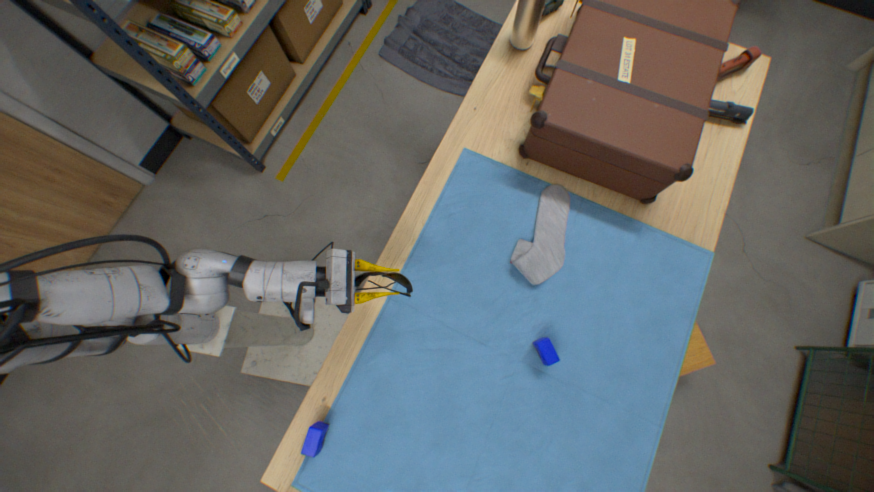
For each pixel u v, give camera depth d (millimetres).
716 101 842
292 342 1408
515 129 871
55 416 1505
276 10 1448
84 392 1528
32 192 1358
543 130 727
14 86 1191
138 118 1596
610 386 724
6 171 1264
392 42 1942
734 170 845
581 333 750
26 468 1456
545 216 806
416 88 1907
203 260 508
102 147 1512
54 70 1266
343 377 729
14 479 1446
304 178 1776
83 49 1303
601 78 730
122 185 1658
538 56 924
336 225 1716
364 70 1934
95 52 1334
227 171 1785
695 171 844
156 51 1196
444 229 806
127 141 1594
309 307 551
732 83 905
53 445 1477
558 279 778
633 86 725
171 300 476
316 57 1811
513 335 749
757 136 1839
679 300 768
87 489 1438
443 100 1889
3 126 1208
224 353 1569
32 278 369
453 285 775
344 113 1868
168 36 1283
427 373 730
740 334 1593
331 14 1845
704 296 1634
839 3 2018
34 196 1369
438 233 804
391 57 1945
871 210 1452
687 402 1522
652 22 765
